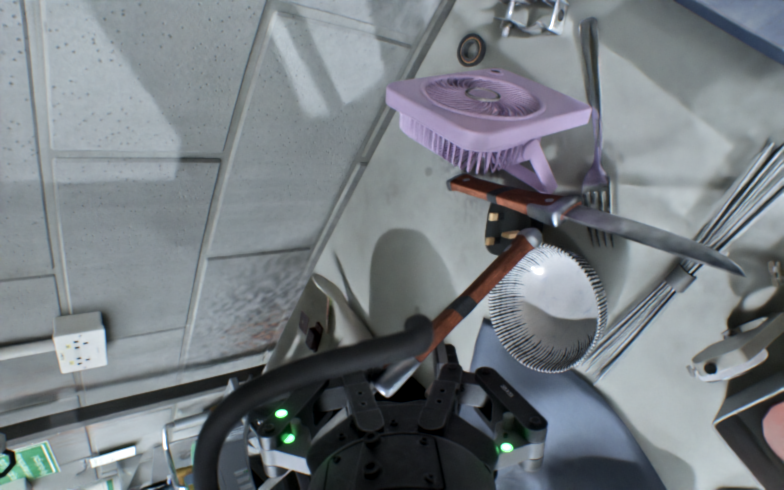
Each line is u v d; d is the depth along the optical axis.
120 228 0.514
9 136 0.360
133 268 0.579
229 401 0.089
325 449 0.174
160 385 0.884
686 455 0.282
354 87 0.534
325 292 0.611
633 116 0.300
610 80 0.310
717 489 0.266
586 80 0.326
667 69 0.276
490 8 0.391
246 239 0.659
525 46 0.367
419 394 0.492
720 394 0.264
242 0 0.380
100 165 0.434
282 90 0.485
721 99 0.252
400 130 0.509
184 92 0.424
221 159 0.524
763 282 0.242
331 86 0.516
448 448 0.142
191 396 0.856
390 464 0.130
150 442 1.113
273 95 0.484
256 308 0.830
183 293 0.681
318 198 0.670
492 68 0.374
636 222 0.279
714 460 0.268
